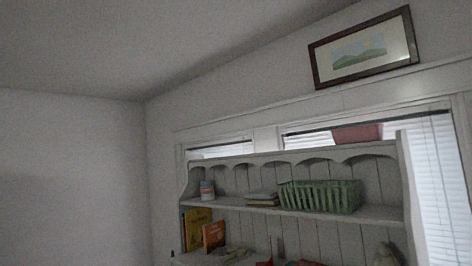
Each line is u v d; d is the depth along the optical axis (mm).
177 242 2023
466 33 853
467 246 849
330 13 1169
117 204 2139
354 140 882
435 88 892
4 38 1103
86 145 2028
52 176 1829
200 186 1501
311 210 909
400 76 967
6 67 1392
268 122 1396
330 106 1155
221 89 1698
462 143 855
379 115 1032
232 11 1072
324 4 1090
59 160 1876
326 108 1168
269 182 1259
